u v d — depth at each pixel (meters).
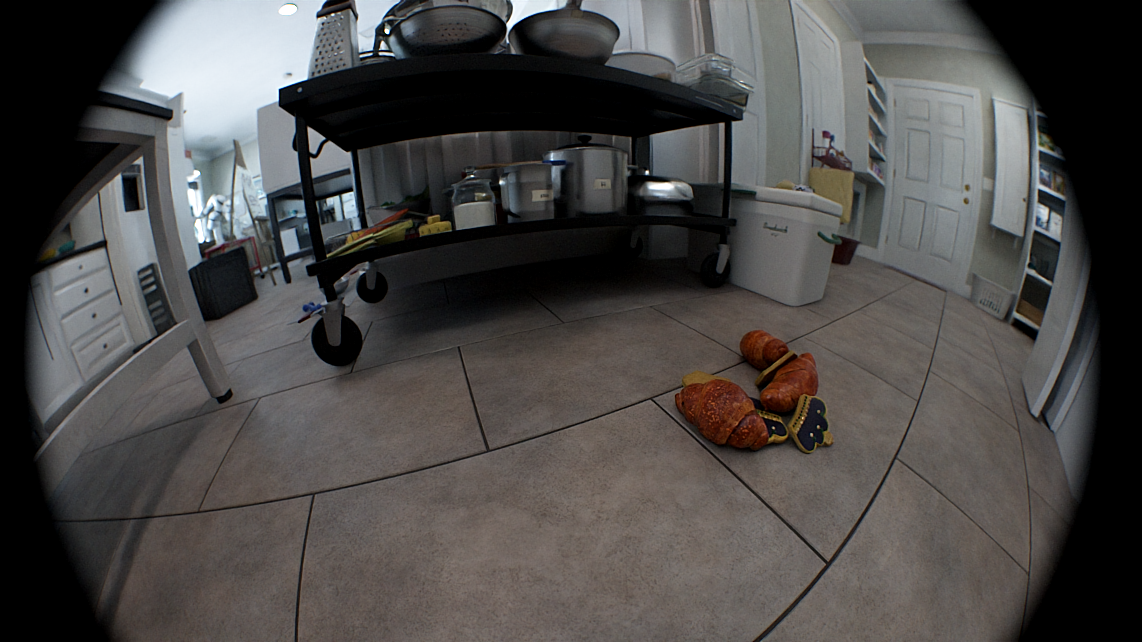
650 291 0.925
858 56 0.993
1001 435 0.195
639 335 0.652
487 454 0.371
